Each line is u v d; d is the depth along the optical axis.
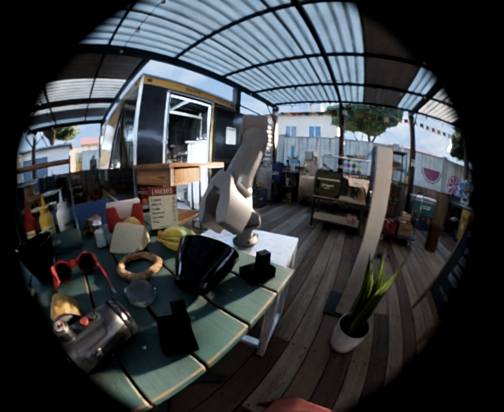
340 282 1.312
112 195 3.098
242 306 0.270
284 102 4.447
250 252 0.646
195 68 2.204
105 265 0.320
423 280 0.999
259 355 0.683
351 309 0.954
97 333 0.108
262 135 0.396
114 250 0.388
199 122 3.860
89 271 0.275
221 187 0.336
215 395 0.433
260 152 0.396
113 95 2.682
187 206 3.742
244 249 0.668
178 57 1.849
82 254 0.263
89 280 0.250
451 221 1.989
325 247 2.018
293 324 0.919
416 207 2.447
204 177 3.100
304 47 1.642
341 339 0.615
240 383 0.516
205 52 1.887
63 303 0.113
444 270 0.554
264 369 0.603
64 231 0.316
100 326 0.118
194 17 1.023
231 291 0.309
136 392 0.080
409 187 2.827
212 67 2.428
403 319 0.683
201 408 0.344
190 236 0.332
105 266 0.316
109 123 2.827
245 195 0.367
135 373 0.108
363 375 0.414
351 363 0.528
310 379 0.501
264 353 0.711
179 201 4.128
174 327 0.189
